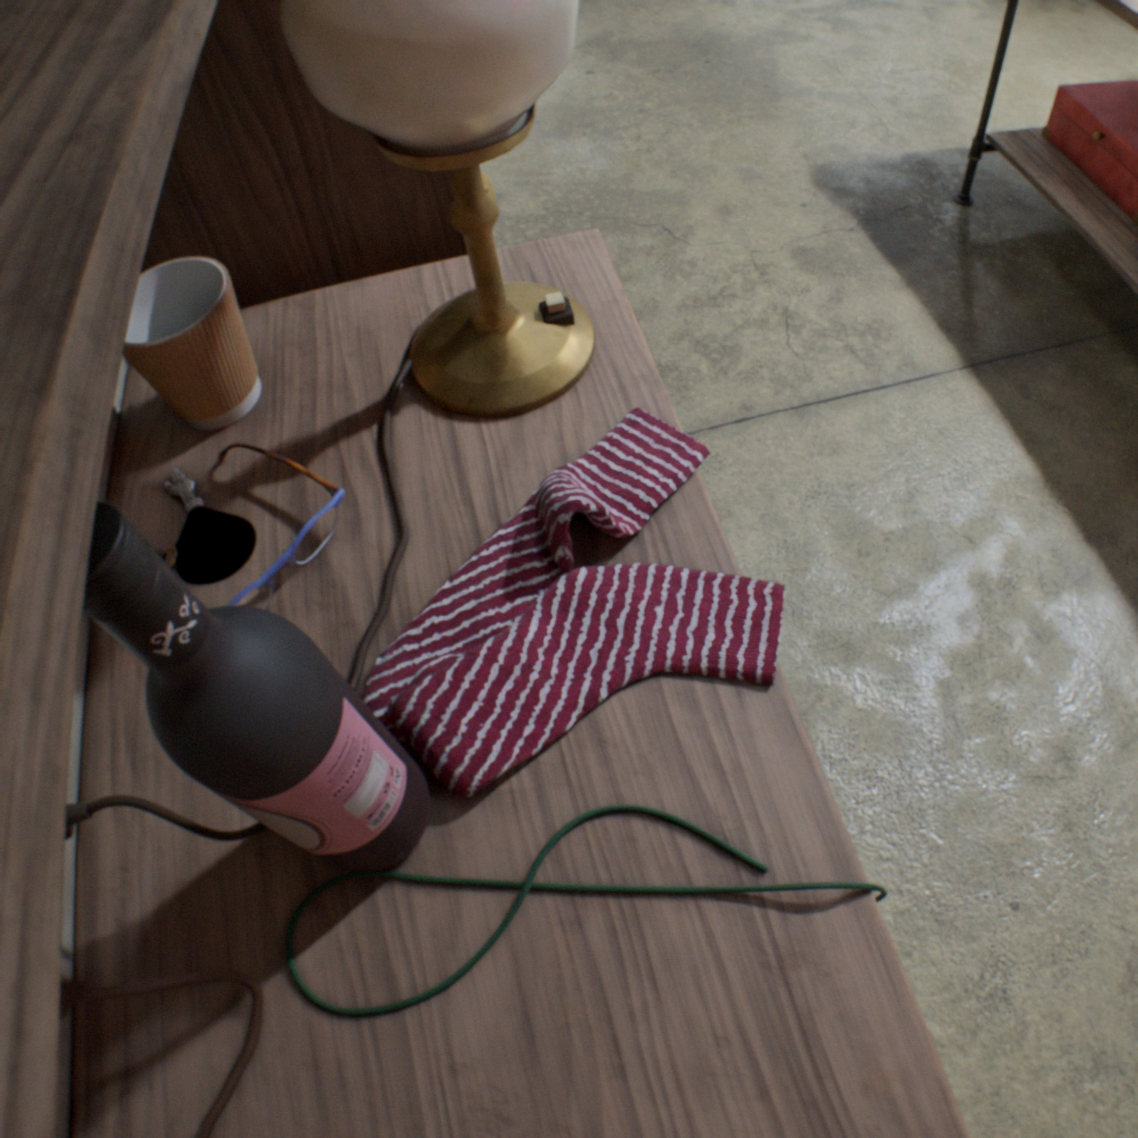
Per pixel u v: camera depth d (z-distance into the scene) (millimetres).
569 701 491
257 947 403
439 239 801
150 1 292
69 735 132
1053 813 1168
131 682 498
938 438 1624
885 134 2340
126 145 217
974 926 1071
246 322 713
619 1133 354
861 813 1179
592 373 670
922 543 1472
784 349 1773
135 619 235
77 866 422
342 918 416
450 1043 379
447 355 650
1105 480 1560
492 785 467
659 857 443
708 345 1779
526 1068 373
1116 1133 884
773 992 398
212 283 610
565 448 622
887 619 1379
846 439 1620
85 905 408
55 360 160
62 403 158
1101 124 1784
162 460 614
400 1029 382
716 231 2029
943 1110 357
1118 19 3044
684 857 443
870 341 1791
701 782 470
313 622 530
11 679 119
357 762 347
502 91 437
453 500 593
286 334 702
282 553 563
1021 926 1067
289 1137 344
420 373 655
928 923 1077
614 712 496
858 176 2194
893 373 1732
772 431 1632
